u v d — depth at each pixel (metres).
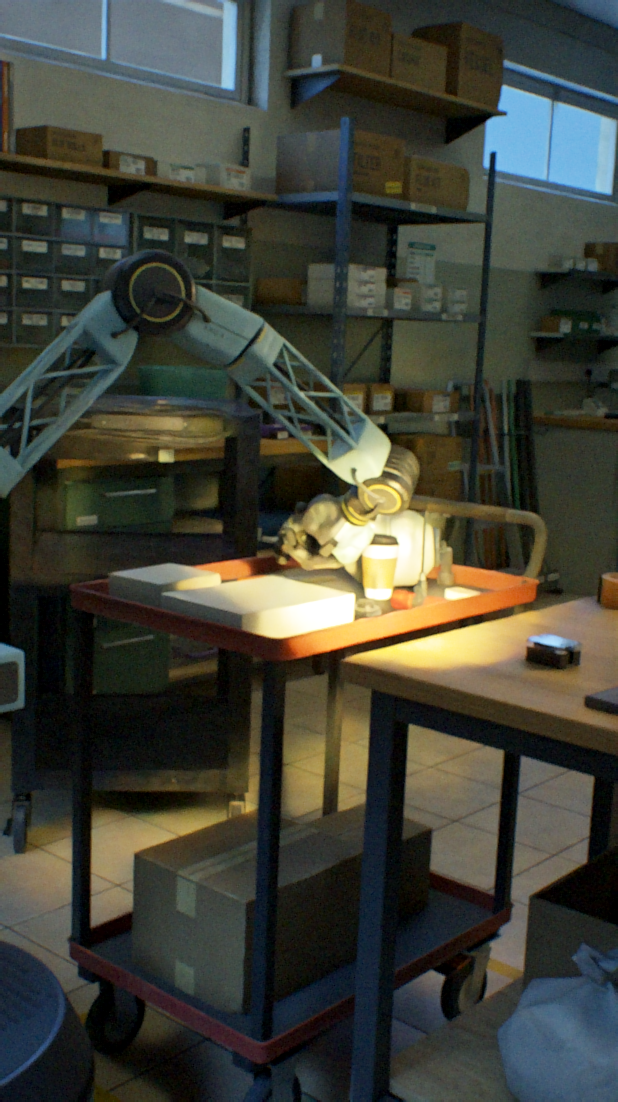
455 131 5.720
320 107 5.132
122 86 4.386
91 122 4.312
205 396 4.127
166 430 2.920
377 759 1.721
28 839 3.132
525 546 6.423
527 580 2.276
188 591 1.951
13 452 2.891
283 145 4.765
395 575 2.261
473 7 5.779
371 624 1.913
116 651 3.949
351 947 2.173
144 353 4.638
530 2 6.026
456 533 6.307
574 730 1.477
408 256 5.690
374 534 2.204
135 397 3.537
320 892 2.085
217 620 1.845
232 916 1.969
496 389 6.381
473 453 5.354
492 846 3.202
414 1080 1.829
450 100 5.290
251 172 4.901
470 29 5.321
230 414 2.930
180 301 1.739
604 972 1.686
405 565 2.247
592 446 6.326
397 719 1.697
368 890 1.758
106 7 4.418
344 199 4.519
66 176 4.158
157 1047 2.249
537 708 1.514
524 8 6.037
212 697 3.714
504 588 2.175
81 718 2.082
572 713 1.499
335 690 2.573
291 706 4.335
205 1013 2.004
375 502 1.932
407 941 2.269
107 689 3.945
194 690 4.481
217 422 2.927
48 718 3.461
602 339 6.686
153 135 4.518
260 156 4.924
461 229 5.962
